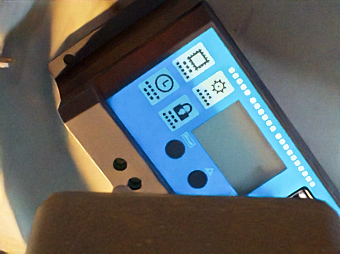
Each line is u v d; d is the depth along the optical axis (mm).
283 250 89
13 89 387
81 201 96
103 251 88
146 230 91
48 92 387
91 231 91
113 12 377
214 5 376
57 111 390
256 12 376
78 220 93
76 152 395
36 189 401
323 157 395
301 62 383
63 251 87
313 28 378
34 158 396
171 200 97
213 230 92
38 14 378
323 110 389
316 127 391
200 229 92
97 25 379
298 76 384
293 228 93
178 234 91
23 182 400
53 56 383
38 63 384
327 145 393
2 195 402
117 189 102
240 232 92
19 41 381
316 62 382
